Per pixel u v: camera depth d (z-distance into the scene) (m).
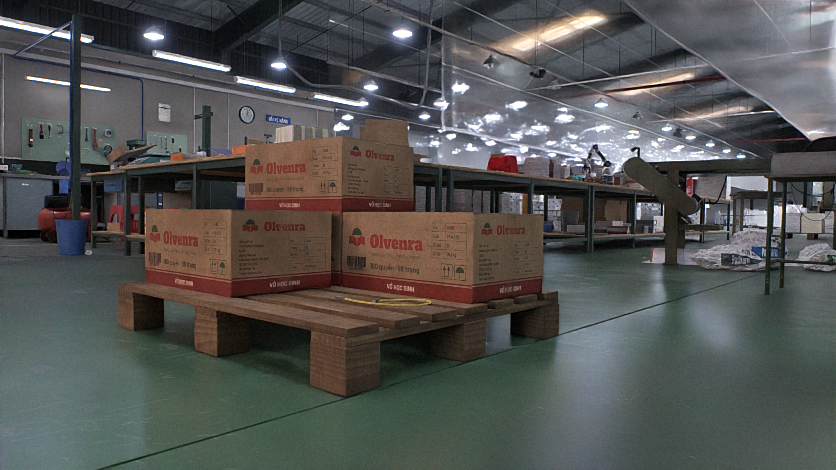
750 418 1.098
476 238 1.565
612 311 2.371
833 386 1.312
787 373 1.425
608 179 7.317
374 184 2.013
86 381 1.281
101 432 0.985
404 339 1.784
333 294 1.719
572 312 2.335
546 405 1.170
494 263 1.630
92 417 1.056
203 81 10.879
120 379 1.303
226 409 1.118
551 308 1.839
